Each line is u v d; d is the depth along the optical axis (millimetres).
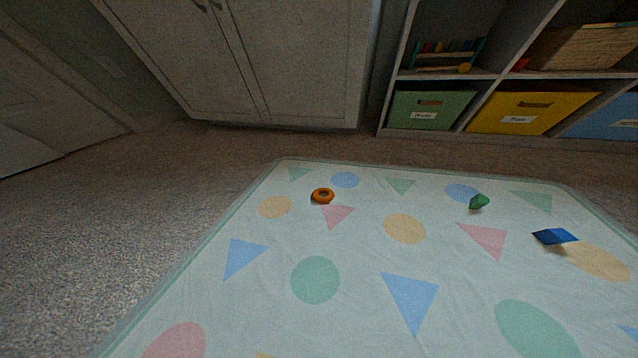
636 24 406
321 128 891
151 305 315
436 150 716
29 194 608
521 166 602
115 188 612
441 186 531
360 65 531
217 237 423
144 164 738
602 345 248
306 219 454
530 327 267
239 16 506
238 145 842
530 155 654
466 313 284
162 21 571
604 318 271
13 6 624
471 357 245
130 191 595
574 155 640
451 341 259
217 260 377
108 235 452
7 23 615
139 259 394
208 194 563
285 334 274
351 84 586
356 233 414
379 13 572
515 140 687
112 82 893
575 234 385
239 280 342
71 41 752
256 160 720
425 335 266
